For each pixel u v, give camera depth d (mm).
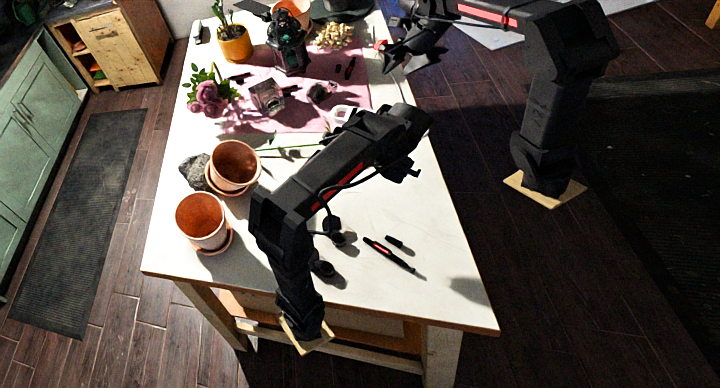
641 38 1652
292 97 1265
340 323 1226
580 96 632
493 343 1223
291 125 1188
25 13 2922
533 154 732
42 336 1972
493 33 1984
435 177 895
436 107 1859
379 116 624
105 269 2080
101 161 2714
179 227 992
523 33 639
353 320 1174
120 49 2853
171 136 1401
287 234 559
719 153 1287
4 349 2021
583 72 609
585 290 1211
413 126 641
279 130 1196
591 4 575
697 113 1386
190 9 3135
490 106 1744
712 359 1018
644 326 1109
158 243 1113
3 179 2365
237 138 1251
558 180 734
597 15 574
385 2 2525
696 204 1229
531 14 615
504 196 1482
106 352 1765
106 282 2021
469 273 747
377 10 1367
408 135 640
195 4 3085
